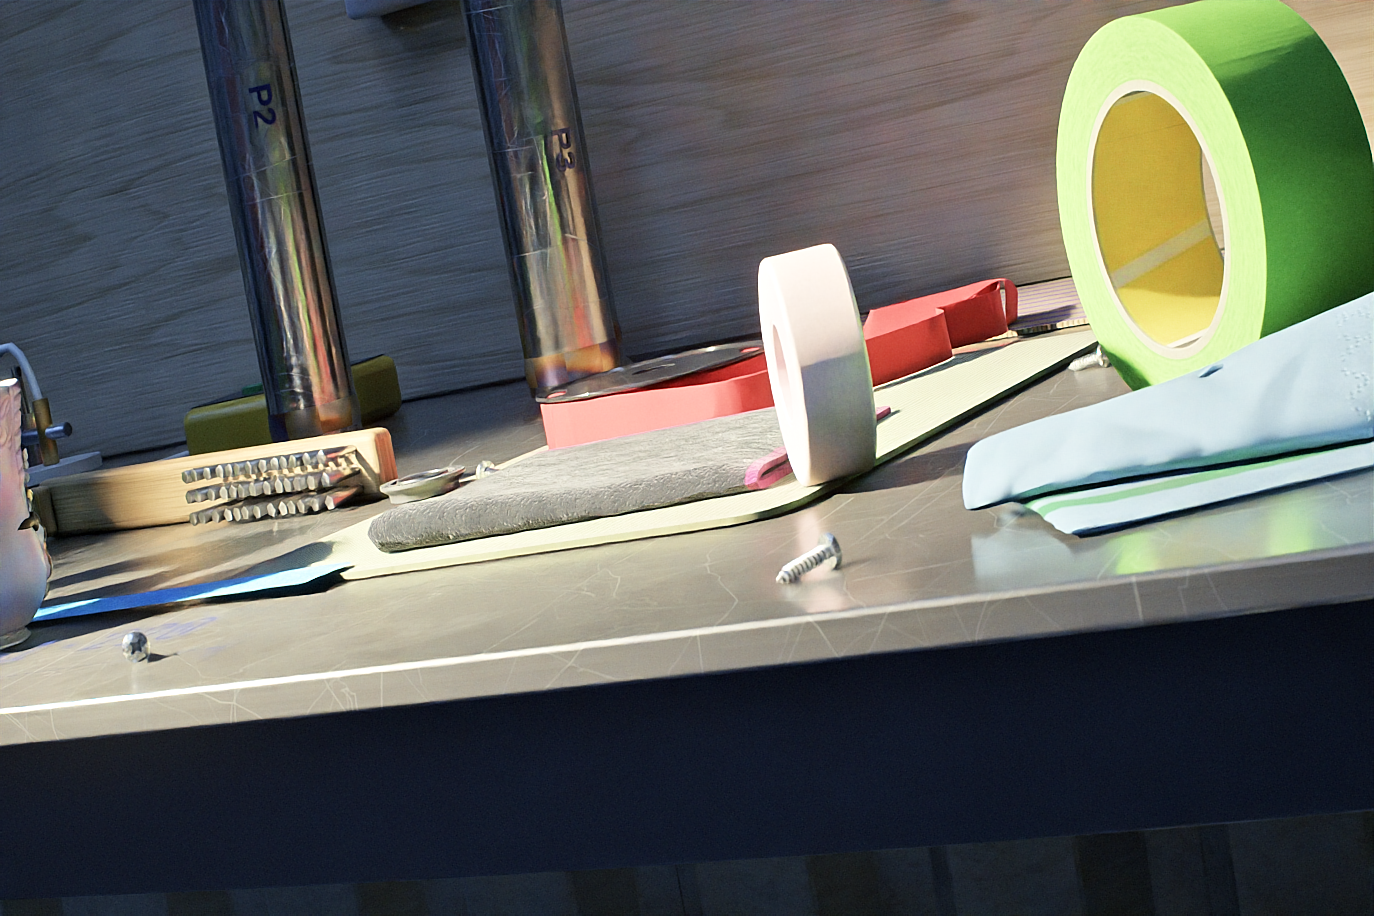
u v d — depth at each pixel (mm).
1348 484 668
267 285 1393
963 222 1484
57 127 1808
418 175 1663
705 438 978
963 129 1474
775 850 743
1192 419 724
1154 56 814
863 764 724
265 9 1383
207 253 1760
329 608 870
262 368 1408
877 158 1504
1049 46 1440
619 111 1582
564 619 744
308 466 1187
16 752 889
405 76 1655
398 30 1651
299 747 824
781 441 935
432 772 799
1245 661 663
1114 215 871
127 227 1792
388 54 1658
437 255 1667
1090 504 709
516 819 786
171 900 2062
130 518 1289
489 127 1356
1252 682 663
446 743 794
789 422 871
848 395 835
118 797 868
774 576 734
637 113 1576
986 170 1472
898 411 1013
